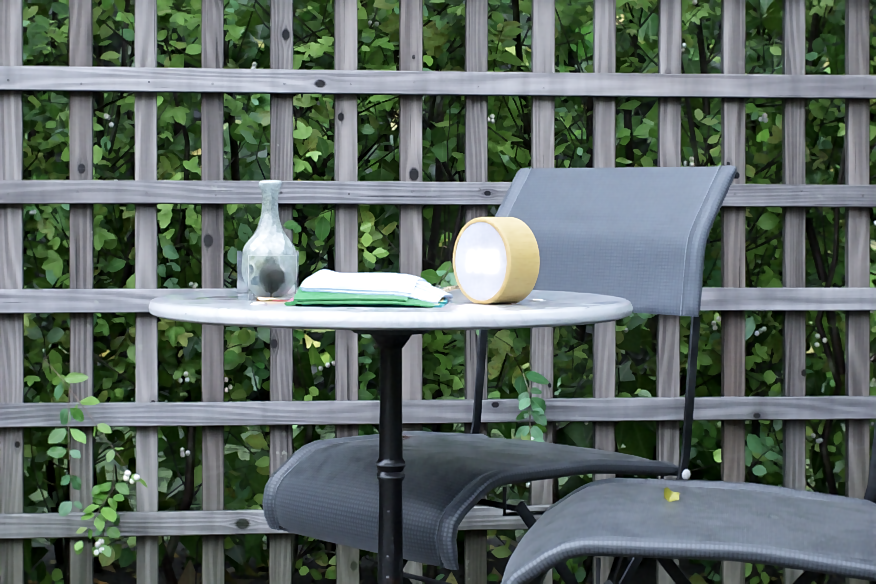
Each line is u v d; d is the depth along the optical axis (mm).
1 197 3599
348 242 3691
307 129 3727
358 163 4002
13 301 3603
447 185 3688
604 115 3739
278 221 2684
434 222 4402
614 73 3719
